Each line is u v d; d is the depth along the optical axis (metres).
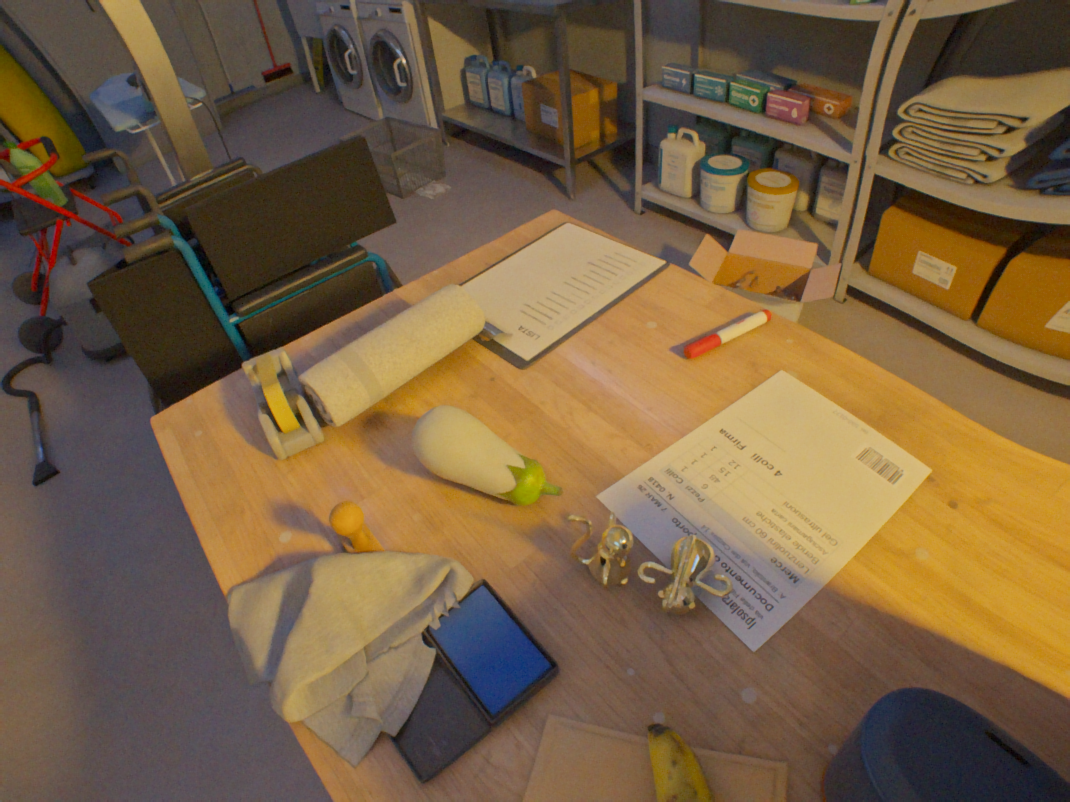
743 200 2.524
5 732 1.380
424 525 0.623
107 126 4.037
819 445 0.634
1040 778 0.305
